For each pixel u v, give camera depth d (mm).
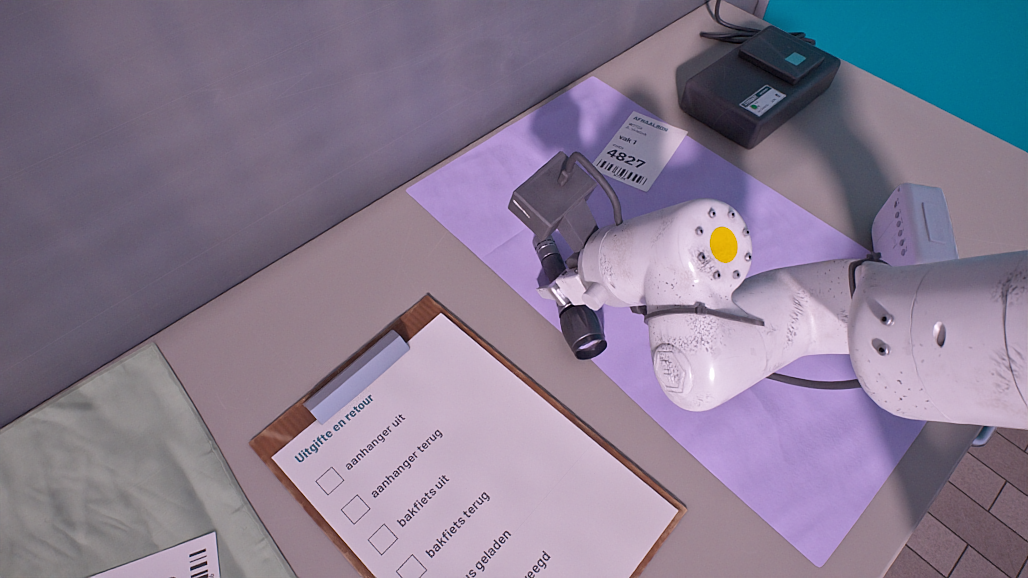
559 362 611
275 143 593
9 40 398
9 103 420
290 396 589
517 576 493
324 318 640
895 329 303
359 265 681
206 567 498
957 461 553
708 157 782
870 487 538
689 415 577
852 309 331
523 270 676
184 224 578
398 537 510
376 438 561
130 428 568
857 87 869
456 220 719
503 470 544
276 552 506
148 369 604
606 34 864
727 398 436
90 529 516
